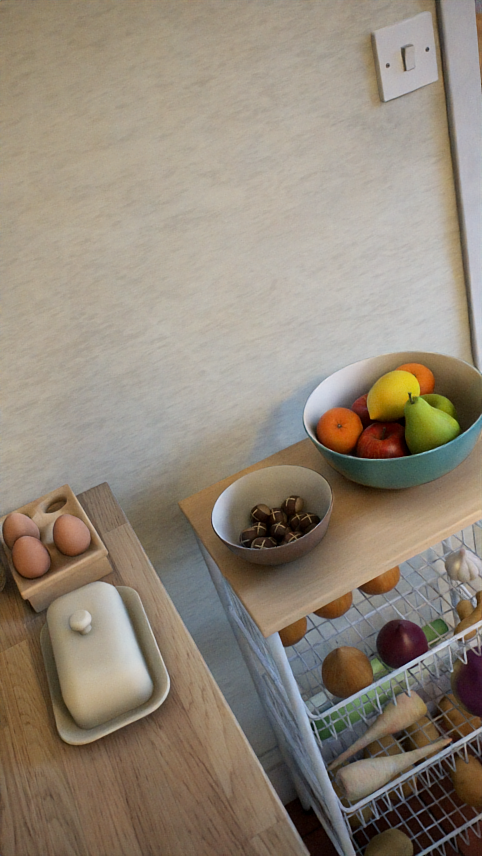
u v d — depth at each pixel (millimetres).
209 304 1069
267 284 1091
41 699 837
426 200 1134
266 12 928
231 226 1031
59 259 960
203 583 1292
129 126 924
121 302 1017
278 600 941
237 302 1085
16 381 1008
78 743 762
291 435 1227
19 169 896
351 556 967
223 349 1109
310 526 981
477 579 1583
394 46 1001
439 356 1087
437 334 1254
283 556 935
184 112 942
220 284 1062
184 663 825
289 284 1105
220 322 1088
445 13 1003
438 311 1234
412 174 1105
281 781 1588
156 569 1239
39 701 835
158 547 1221
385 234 1132
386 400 1003
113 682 767
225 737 743
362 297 1165
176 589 1274
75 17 851
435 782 1486
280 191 1037
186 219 1002
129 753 756
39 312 980
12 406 1021
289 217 1059
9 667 885
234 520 1033
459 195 1140
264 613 931
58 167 912
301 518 991
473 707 1262
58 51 859
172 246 1011
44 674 864
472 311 1246
